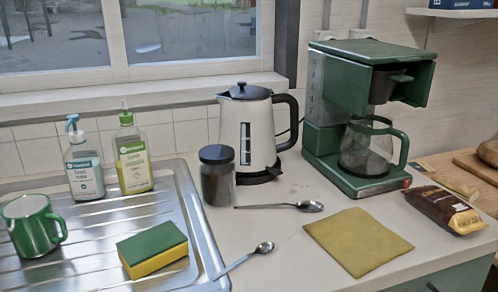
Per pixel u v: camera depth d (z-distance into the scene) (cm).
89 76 94.1
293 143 89.7
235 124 80.2
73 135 72.4
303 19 98.3
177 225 70.3
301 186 83.4
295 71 103.9
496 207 101.5
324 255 61.7
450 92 129.0
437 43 117.8
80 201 78.1
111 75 95.9
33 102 81.3
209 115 98.9
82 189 76.3
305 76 105.8
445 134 137.3
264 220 71.2
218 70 105.6
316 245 64.1
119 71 96.0
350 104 72.3
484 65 129.5
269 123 82.4
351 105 72.0
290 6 95.4
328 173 84.8
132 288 55.2
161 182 85.9
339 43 80.8
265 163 84.1
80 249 63.5
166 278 57.2
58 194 80.8
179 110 95.4
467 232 63.9
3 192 80.4
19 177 87.3
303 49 102.0
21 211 63.3
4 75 88.4
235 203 76.9
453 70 125.2
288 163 94.5
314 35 99.8
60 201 78.1
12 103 80.7
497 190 110.2
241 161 82.5
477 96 134.9
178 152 100.3
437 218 68.4
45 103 82.0
